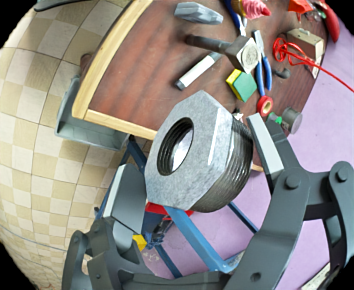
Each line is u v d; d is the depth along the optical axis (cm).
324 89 68.5
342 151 58.3
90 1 48.0
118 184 9.6
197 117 9.2
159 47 29.1
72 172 89.6
